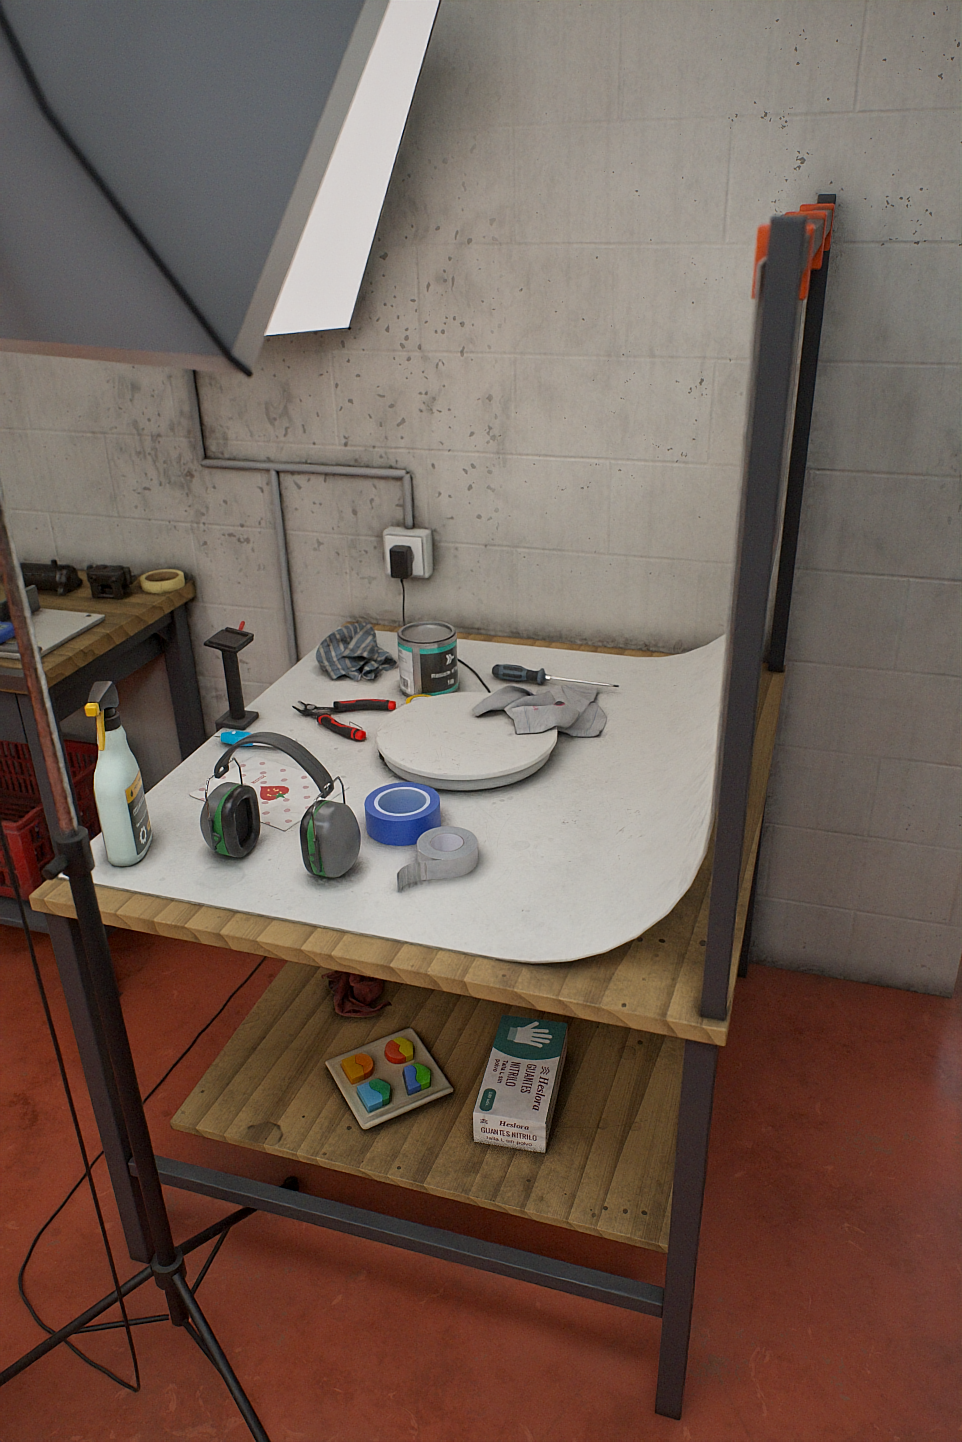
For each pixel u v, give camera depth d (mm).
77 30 897
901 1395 1688
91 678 2411
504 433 2230
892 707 2237
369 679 2217
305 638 2597
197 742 2773
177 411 2435
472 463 2279
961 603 2105
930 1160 2088
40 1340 1796
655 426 2133
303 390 2322
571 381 2144
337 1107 1887
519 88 1945
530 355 2145
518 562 2346
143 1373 1743
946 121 1778
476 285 2118
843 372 1989
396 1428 1658
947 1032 2397
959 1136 2138
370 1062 1938
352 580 2489
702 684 2024
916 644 2165
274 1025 2074
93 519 2631
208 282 991
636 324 2060
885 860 2393
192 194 972
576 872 1572
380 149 1847
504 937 1453
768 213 1913
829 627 2203
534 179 2003
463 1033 2044
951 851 2336
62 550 2700
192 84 961
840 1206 1999
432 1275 1889
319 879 1583
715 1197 2022
